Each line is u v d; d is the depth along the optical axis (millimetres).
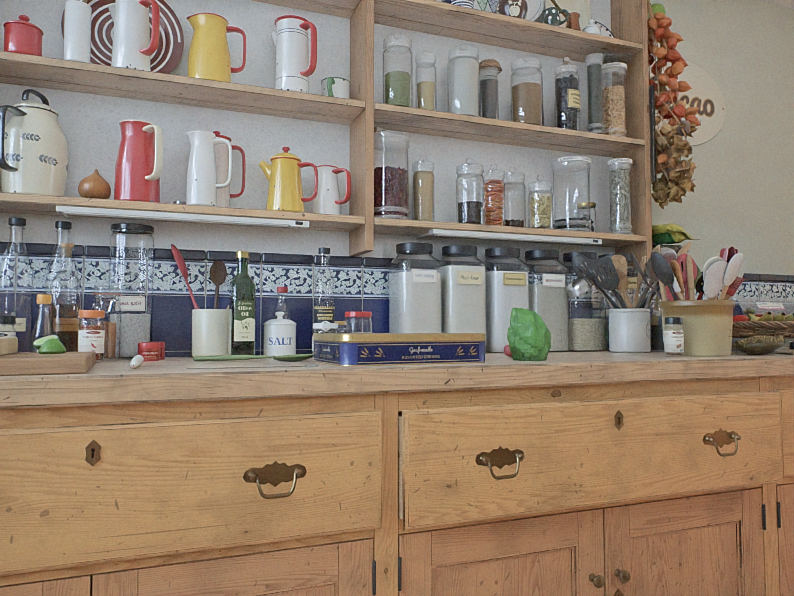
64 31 1501
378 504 1198
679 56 2145
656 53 2130
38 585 1009
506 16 1931
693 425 1458
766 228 2525
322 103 1708
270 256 1773
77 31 1494
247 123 1784
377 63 1939
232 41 1779
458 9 1870
